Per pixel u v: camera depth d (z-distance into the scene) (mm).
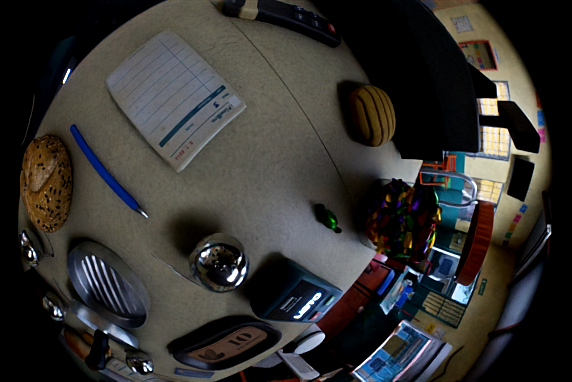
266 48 122
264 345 174
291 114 148
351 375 1302
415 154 220
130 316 86
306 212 174
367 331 1975
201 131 104
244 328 158
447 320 958
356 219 218
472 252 64
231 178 133
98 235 75
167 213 111
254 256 154
